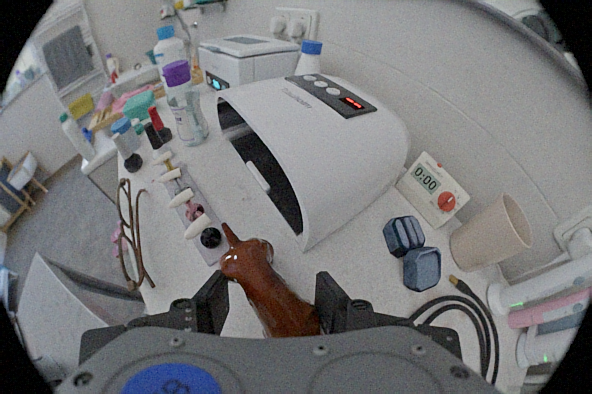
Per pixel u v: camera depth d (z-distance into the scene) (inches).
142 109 10.27
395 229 6.90
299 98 6.20
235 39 10.76
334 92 6.62
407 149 7.16
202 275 5.89
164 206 7.22
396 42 7.69
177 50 9.36
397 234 6.77
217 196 7.86
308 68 10.26
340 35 10.05
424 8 5.13
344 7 8.30
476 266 5.88
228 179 8.45
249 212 7.60
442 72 6.75
